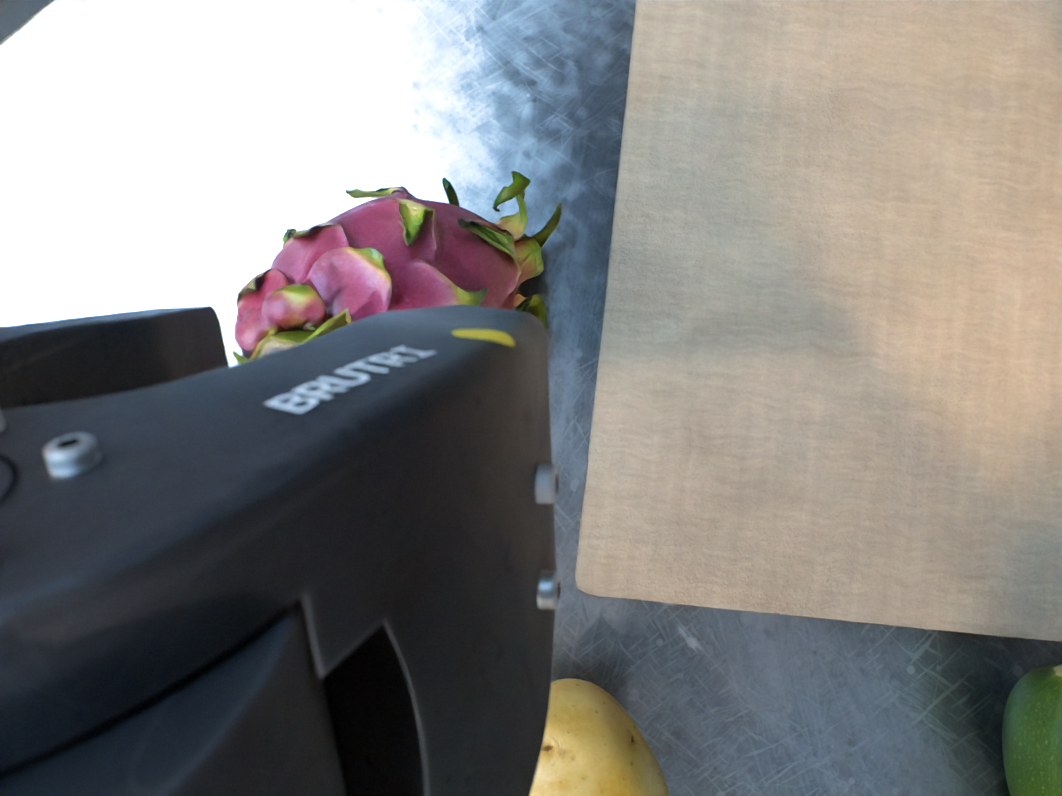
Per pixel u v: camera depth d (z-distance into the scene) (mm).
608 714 271
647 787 265
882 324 316
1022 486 315
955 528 314
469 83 320
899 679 316
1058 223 321
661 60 318
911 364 316
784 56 320
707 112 317
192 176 315
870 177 319
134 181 314
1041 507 315
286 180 316
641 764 267
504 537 102
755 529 311
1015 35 324
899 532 313
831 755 314
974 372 317
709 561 309
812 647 315
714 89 318
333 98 318
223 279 313
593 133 320
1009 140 322
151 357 131
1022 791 284
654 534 309
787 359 314
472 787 102
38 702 52
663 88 317
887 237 318
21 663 51
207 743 55
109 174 313
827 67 320
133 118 315
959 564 313
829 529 312
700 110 317
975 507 314
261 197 315
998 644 318
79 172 313
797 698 314
